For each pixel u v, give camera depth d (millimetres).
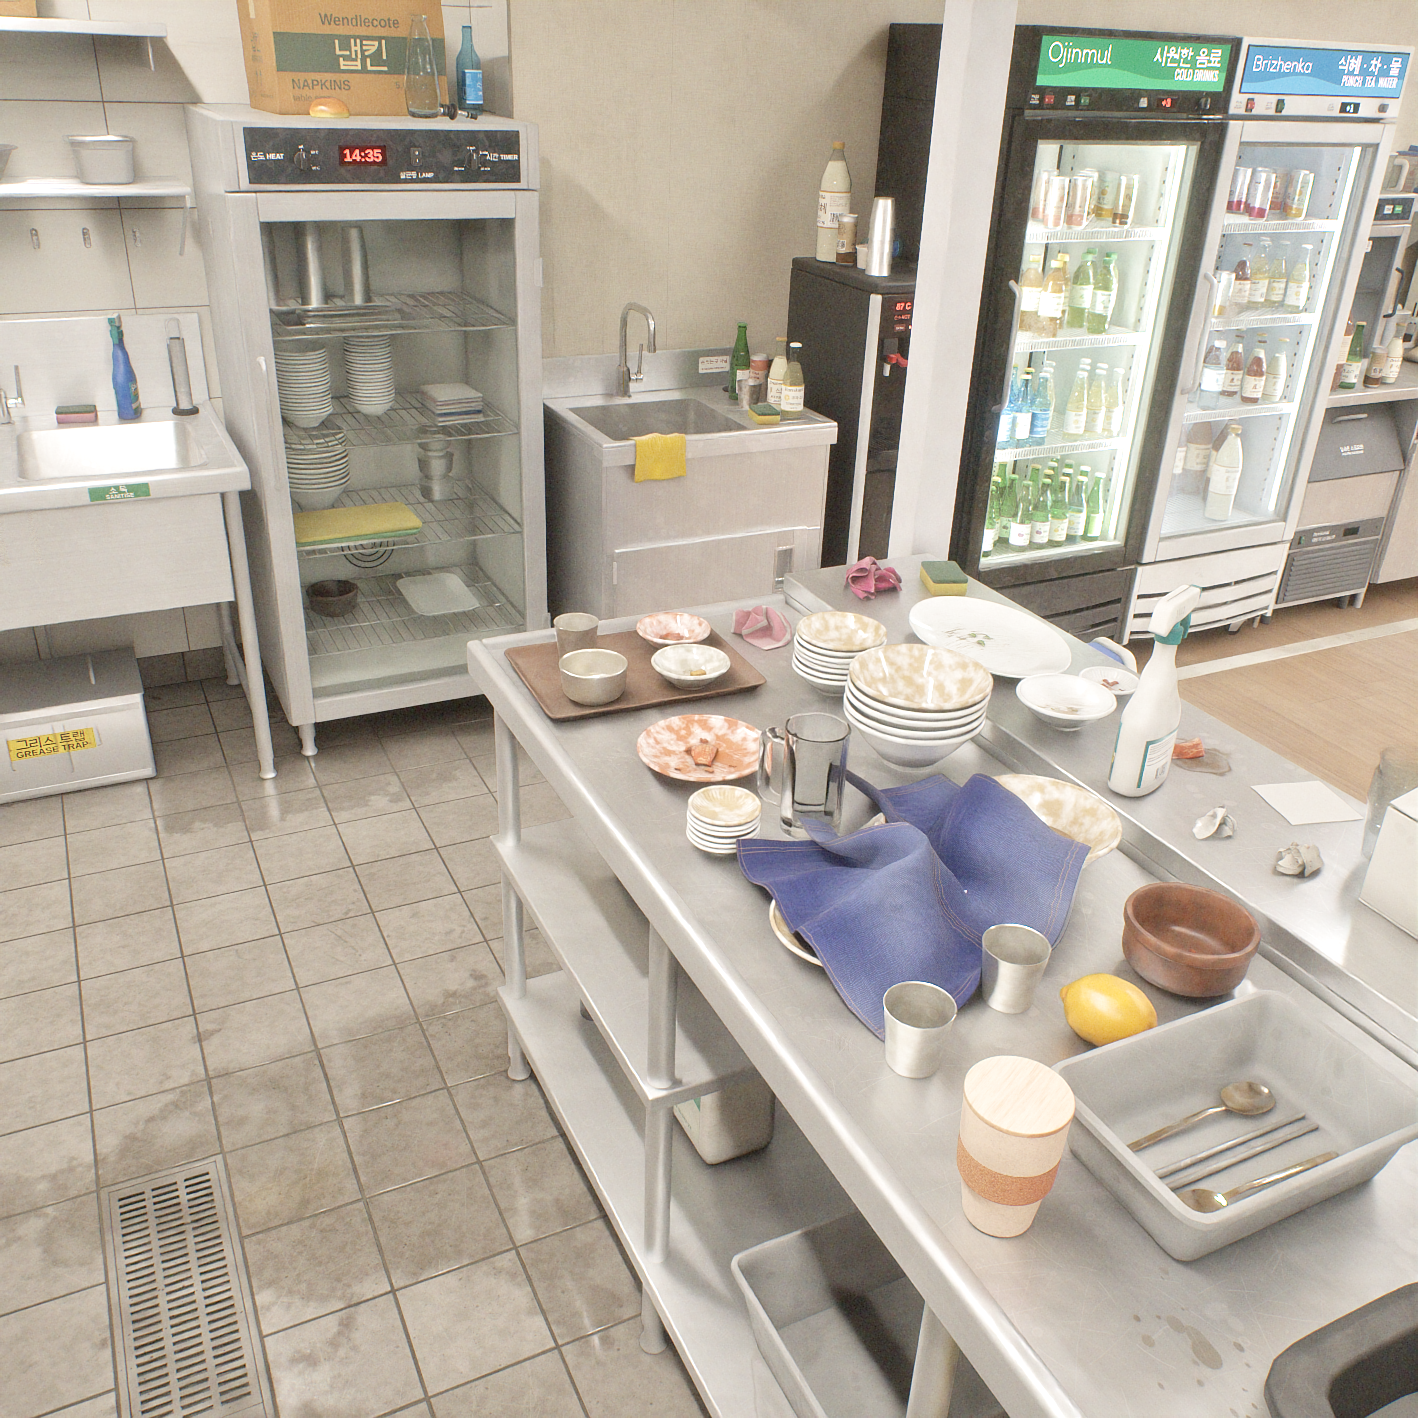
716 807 1646
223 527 3170
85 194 3050
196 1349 1991
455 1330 2037
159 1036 2600
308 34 3007
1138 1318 1055
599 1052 2318
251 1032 2620
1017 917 1509
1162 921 1505
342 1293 2088
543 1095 2495
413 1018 2677
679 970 1996
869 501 3666
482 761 3632
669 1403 1941
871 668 1873
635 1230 1975
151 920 2934
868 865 1597
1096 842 1603
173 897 3013
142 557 3115
